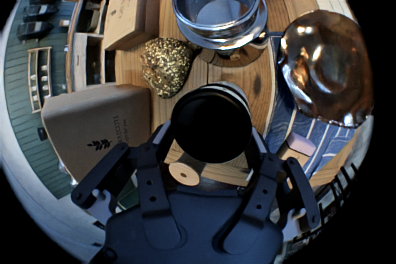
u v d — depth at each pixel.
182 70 0.167
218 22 0.096
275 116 0.128
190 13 0.106
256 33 0.076
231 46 0.091
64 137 0.088
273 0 0.084
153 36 0.188
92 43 1.163
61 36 0.743
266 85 0.131
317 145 0.083
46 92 0.718
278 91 0.121
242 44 0.086
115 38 0.170
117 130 0.176
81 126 0.114
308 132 0.097
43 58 0.581
